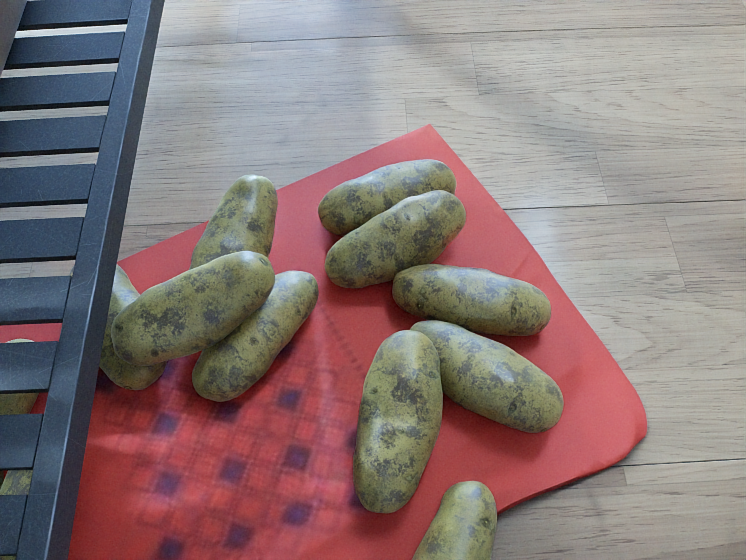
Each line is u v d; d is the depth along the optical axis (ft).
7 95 1.216
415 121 1.818
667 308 1.526
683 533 1.287
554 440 1.366
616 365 1.454
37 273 1.607
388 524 1.255
